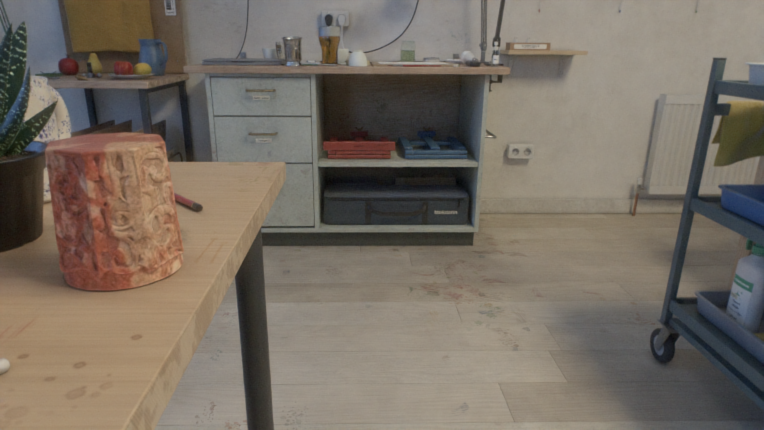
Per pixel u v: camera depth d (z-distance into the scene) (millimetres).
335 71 2181
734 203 1329
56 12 2622
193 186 619
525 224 2812
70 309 336
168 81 2394
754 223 1264
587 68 2760
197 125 2813
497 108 2816
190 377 1521
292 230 2431
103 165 337
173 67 2655
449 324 1814
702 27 2707
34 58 2689
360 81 2734
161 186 370
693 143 2807
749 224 1220
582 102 2815
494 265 2294
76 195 342
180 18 2583
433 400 1430
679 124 2773
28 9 2615
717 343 1327
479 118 2334
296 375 1533
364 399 1432
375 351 1654
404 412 1383
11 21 2631
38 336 305
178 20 2586
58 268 396
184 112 2745
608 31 2704
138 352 290
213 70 2170
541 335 1749
